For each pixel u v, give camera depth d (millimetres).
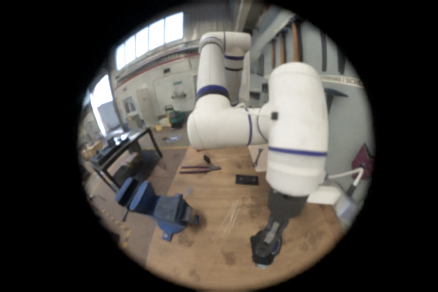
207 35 278
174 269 112
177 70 2923
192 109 3950
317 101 77
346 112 157
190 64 2839
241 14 331
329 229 153
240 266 143
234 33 290
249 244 209
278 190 115
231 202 360
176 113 3102
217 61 242
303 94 83
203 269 132
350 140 153
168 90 3373
